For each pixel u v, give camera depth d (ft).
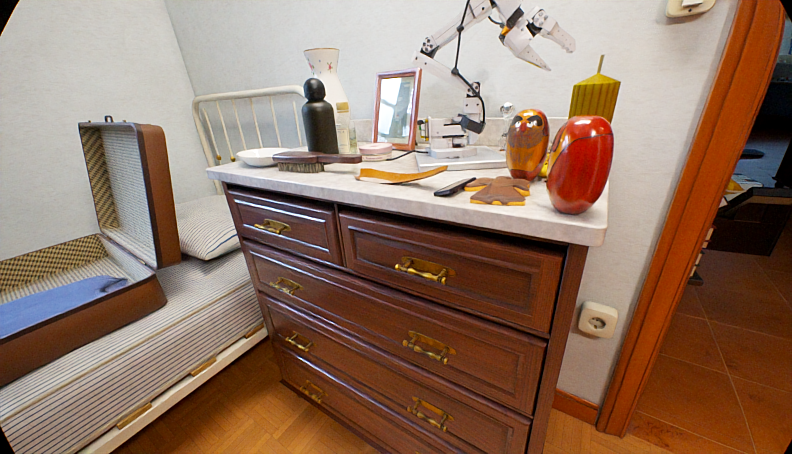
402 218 2.487
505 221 1.231
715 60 1.815
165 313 2.791
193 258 3.764
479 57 2.496
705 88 1.879
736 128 1.848
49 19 3.659
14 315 2.434
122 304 2.606
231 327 3.169
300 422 3.433
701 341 4.138
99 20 4.027
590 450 2.999
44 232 3.951
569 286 1.273
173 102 4.855
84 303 2.412
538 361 1.487
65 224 4.095
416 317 1.860
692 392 3.488
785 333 4.172
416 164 2.119
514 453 1.837
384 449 2.808
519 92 2.434
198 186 5.388
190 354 2.859
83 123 3.344
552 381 1.502
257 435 3.328
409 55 2.811
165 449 3.262
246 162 2.407
